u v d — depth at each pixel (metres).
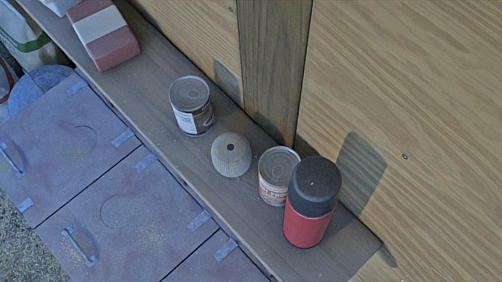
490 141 0.490
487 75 0.435
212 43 0.906
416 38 0.474
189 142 0.987
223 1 0.752
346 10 0.529
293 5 0.604
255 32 0.735
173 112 1.016
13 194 1.745
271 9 0.652
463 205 0.607
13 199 1.738
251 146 0.980
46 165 1.789
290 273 0.876
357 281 1.215
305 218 0.721
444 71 0.474
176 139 0.990
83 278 1.619
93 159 1.796
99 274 1.624
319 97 0.714
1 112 2.528
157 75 1.054
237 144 0.904
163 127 1.002
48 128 1.852
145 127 1.003
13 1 2.338
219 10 0.786
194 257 1.641
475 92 0.460
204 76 1.050
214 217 1.697
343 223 0.912
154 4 1.015
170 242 1.663
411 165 0.640
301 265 0.882
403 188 0.700
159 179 1.758
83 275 1.623
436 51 0.464
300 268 0.880
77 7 1.068
